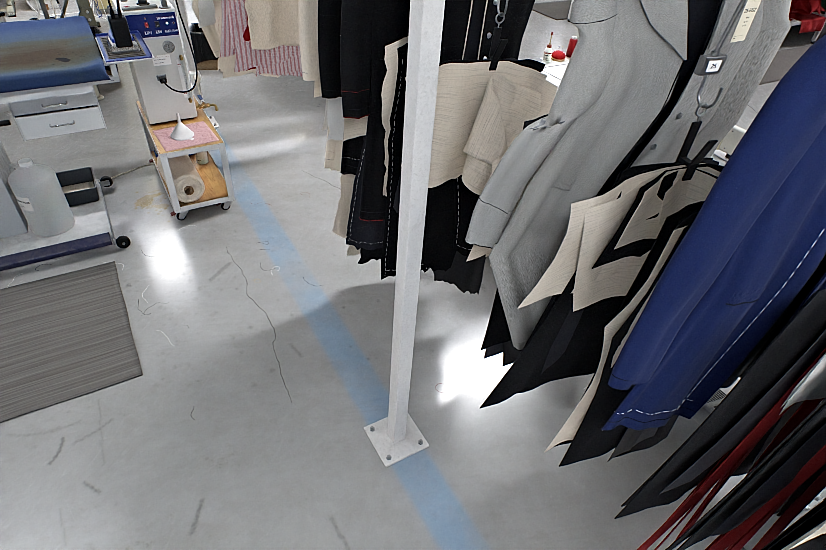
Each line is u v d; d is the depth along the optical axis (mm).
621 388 983
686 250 785
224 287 2548
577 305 1270
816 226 845
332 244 2854
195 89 3643
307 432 1979
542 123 1055
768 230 806
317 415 2038
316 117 4032
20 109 2446
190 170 2850
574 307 1272
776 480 987
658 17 972
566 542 1730
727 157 1609
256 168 3408
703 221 756
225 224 2932
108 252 2692
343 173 2152
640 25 983
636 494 1179
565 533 1752
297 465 1877
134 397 2049
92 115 2608
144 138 3620
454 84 1494
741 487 1043
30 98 2189
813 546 962
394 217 2064
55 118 2537
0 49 2284
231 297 2499
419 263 1431
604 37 958
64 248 2571
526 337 1454
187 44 3456
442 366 2259
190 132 2787
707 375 1095
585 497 1851
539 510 1806
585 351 1452
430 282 2666
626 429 1423
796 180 753
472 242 1212
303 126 3903
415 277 1457
